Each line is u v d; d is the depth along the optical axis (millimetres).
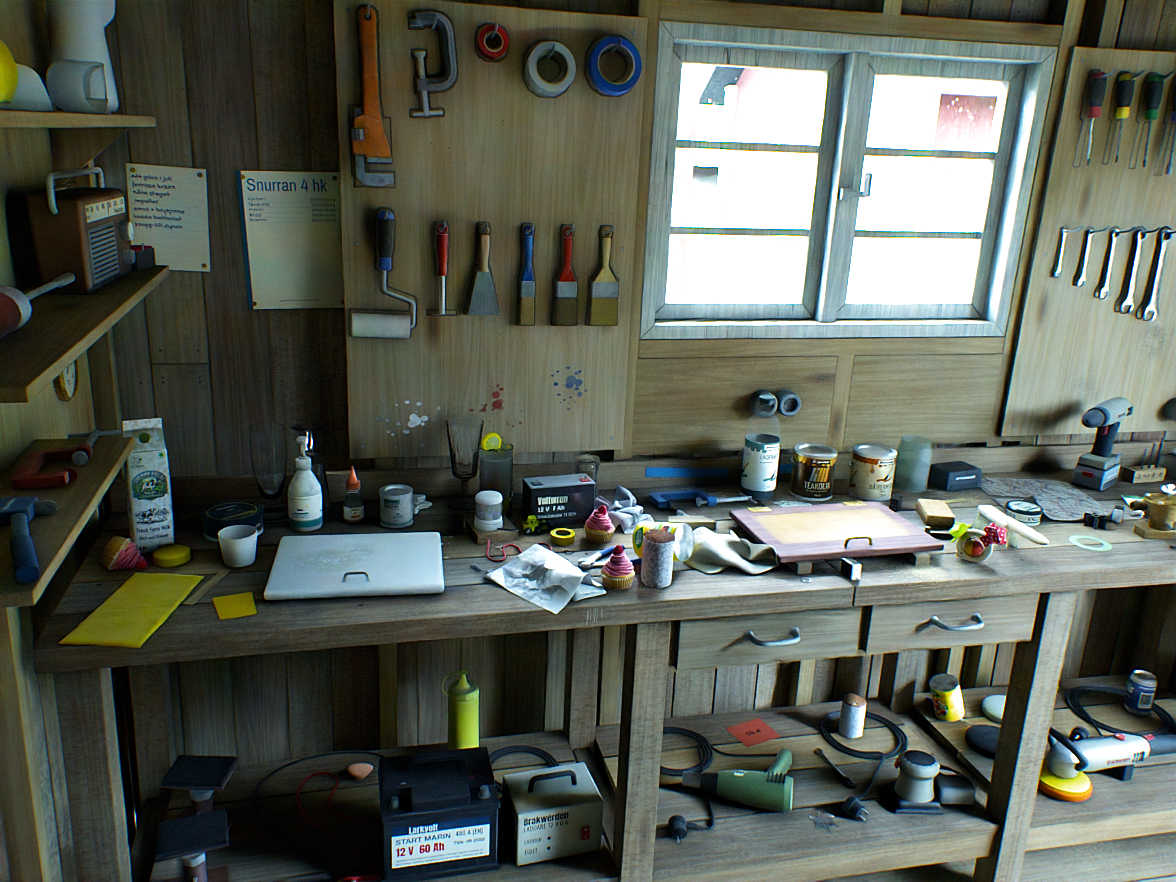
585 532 2084
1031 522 2285
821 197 2383
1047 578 2037
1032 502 2338
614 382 2324
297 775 2332
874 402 2529
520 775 2149
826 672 2817
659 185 2222
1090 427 2457
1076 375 2637
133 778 2348
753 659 1970
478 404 2259
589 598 1826
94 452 1588
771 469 2348
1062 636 2142
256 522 2026
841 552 1998
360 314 2102
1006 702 2247
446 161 2081
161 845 1897
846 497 2417
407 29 1987
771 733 2577
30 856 1663
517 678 2576
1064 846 2555
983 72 2387
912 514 2325
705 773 2318
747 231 2368
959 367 2558
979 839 2288
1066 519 2329
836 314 2488
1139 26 2440
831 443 2535
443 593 1819
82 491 1423
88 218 1574
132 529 1915
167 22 1938
